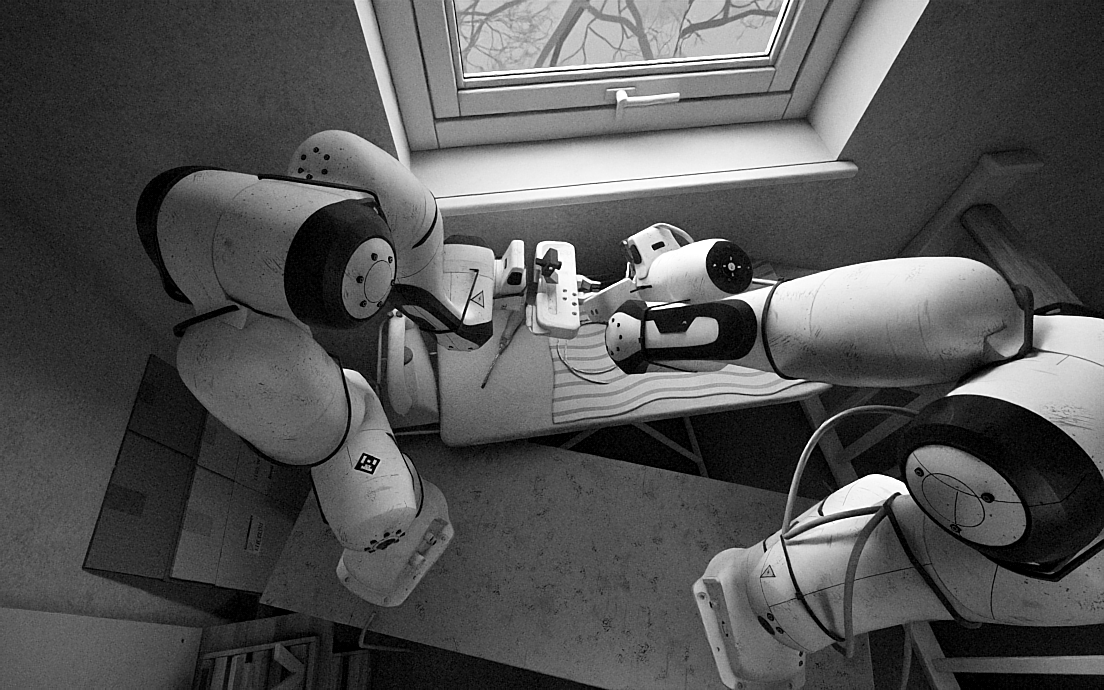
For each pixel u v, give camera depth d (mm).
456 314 699
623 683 810
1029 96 1007
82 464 964
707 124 1127
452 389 1020
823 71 1059
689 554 915
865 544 486
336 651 1527
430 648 1533
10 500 820
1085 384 299
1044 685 2078
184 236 387
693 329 535
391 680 1489
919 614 461
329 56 753
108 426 1037
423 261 580
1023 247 1113
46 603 860
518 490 974
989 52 910
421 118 1016
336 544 919
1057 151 1149
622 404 1004
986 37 885
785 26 987
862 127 1011
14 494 828
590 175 1040
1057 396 297
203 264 389
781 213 1189
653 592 881
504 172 1043
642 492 974
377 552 824
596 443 1890
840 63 1026
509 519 945
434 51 919
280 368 421
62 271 971
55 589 879
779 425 1935
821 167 1060
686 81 1041
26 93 735
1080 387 298
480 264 771
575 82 1014
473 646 835
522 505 959
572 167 1053
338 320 394
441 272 625
